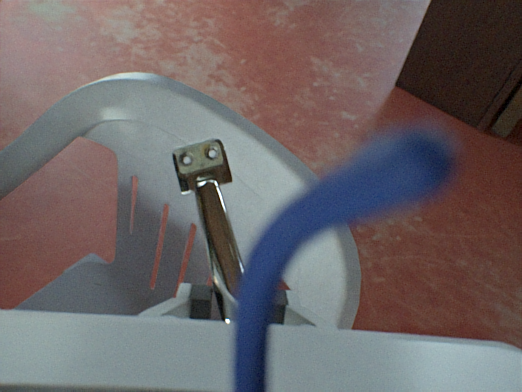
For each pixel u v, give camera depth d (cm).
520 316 136.0
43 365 12.8
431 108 192.6
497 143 183.2
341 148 171.5
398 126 183.1
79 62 184.5
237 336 6.6
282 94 187.3
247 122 58.2
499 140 184.5
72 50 188.7
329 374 13.4
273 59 201.6
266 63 199.2
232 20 217.0
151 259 76.9
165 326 15.1
